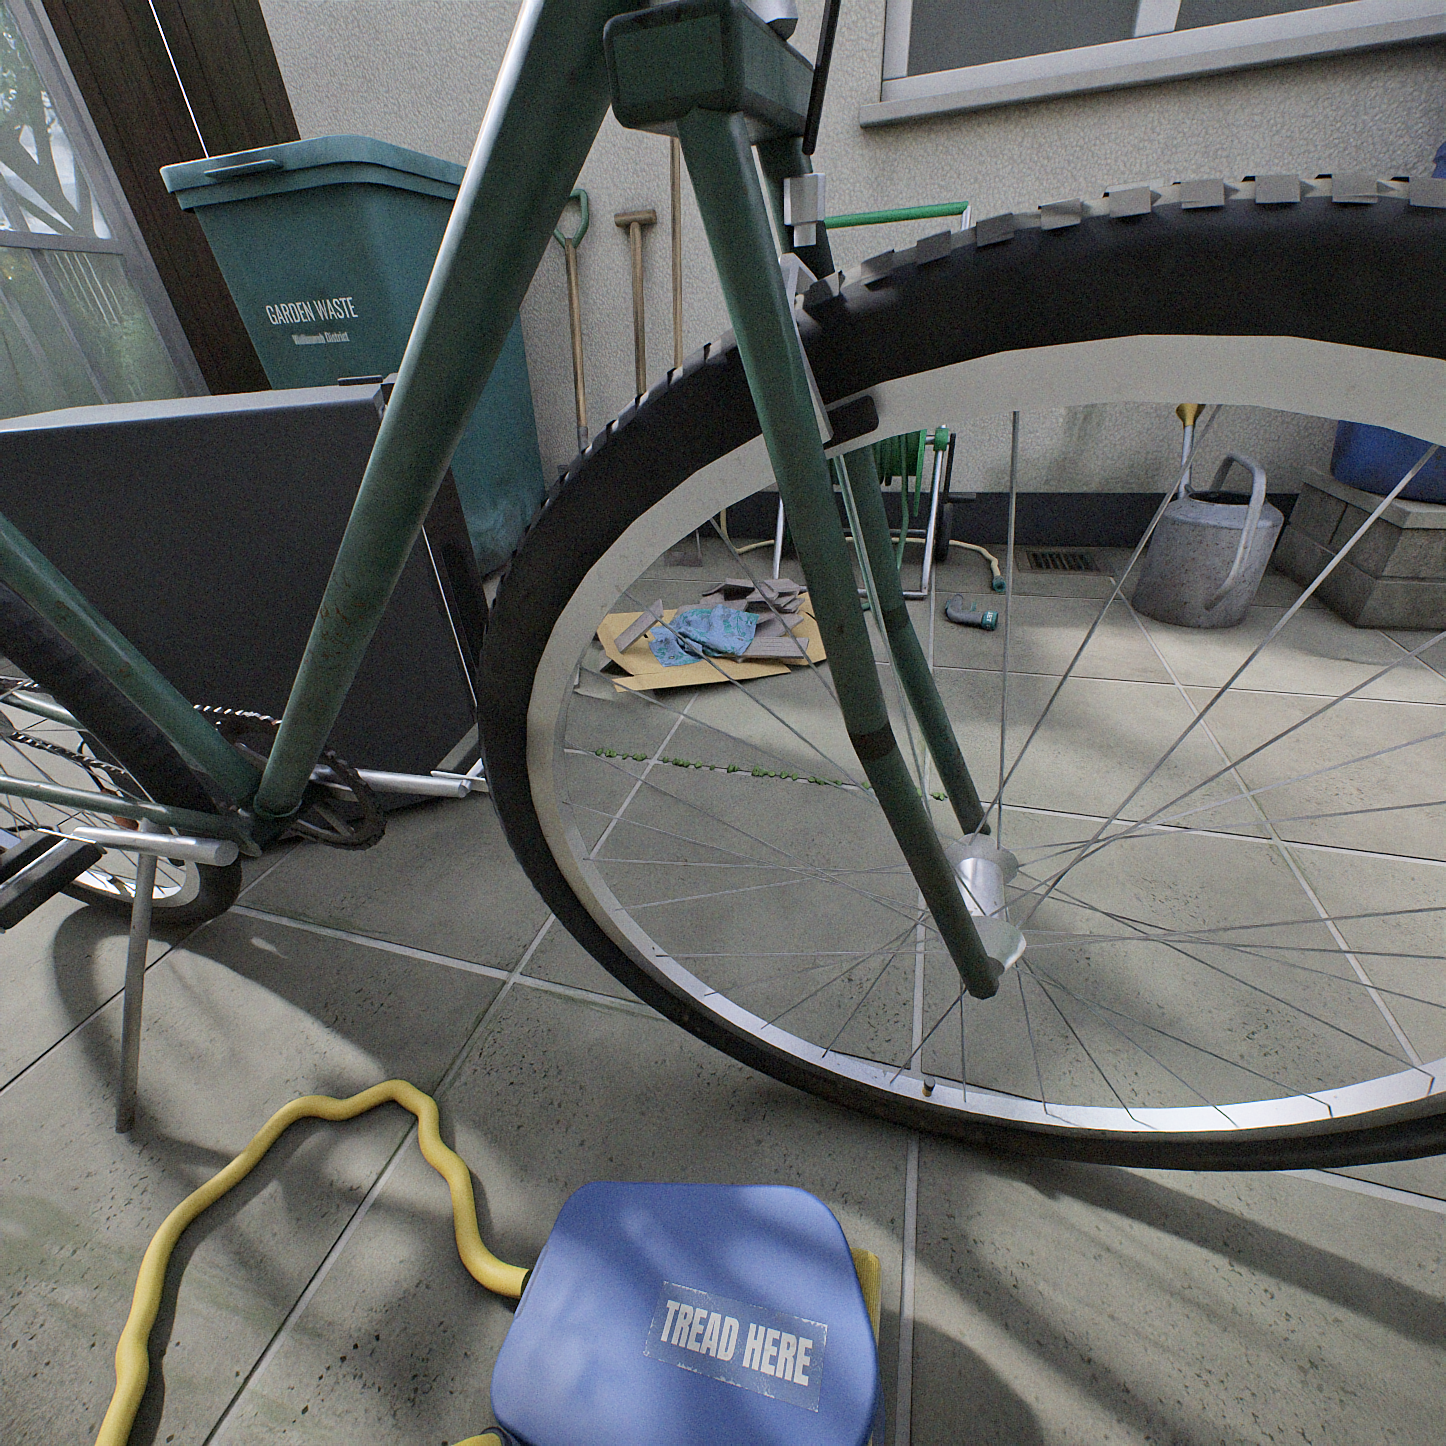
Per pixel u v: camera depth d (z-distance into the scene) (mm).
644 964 545
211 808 630
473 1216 536
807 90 215
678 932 793
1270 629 1403
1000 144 1547
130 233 1900
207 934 836
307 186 1374
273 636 818
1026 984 703
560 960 767
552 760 406
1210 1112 465
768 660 1410
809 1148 577
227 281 1576
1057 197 1567
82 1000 759
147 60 1919
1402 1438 411
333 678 411
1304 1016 653
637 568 299
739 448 251
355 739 922
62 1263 536
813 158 1661
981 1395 439
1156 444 1771
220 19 1882
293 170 1365
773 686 1317
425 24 1748
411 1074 658
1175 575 1413
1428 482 1253
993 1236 514
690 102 156
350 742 921
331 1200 564
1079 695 1214
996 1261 500
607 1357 425
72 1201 576
